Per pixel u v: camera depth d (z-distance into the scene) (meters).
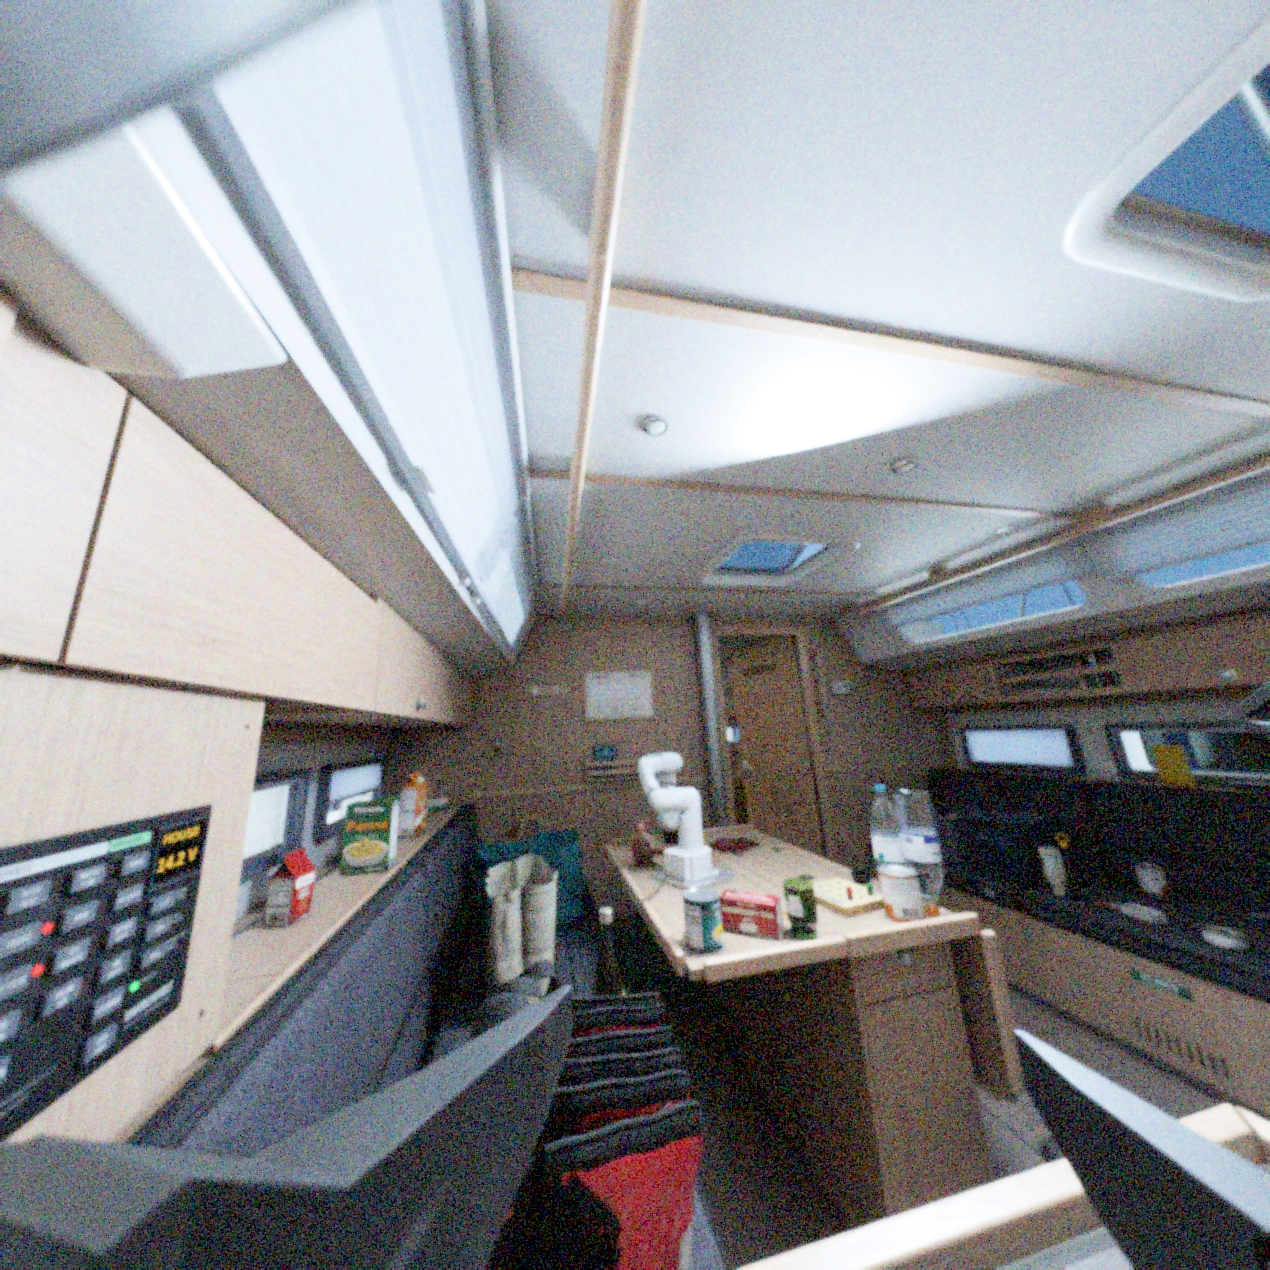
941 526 1.631
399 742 2.253
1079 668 2.075
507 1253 0.237
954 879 2.088
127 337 0.306
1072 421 1.074
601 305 0.651
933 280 0.712
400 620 1.143
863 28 0.450
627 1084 0.349
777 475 1.248
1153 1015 1.426
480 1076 0.070
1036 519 1.609
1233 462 1.289
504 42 0.448
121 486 0.355
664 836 1.867
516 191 0.571
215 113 0.268
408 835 1.557
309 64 0.309
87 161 0.239
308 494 0.600
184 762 0.442
